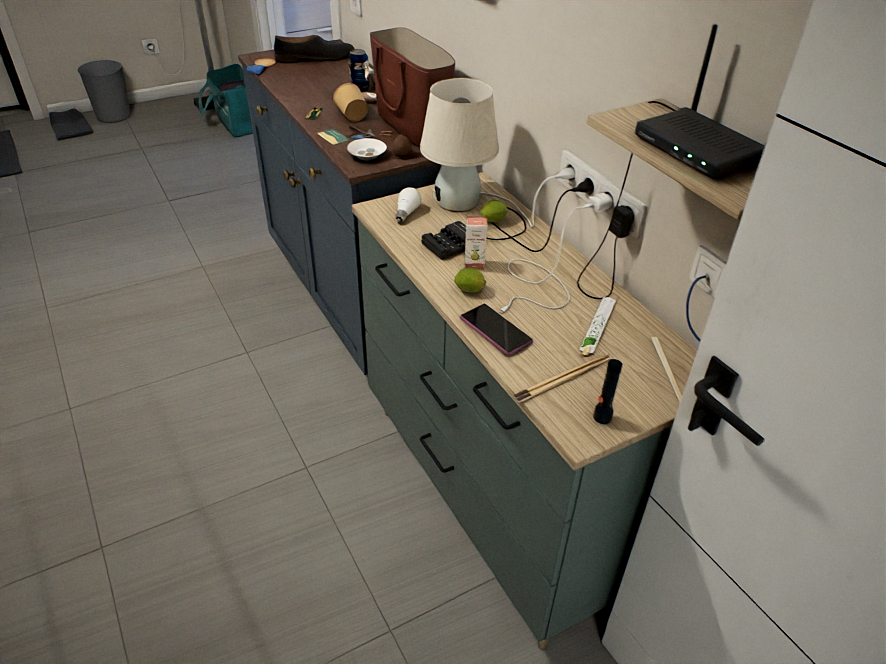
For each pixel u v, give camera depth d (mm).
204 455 2309
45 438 2346
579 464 1305
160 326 2775
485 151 1800
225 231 3280
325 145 2090
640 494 1526
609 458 1360
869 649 1105
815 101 896
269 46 3762
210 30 4263
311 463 2295
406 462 2307
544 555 1562
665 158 1237
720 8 1251
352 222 2063
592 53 1569
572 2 1576
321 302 2653
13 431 2366
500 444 1589
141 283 2978
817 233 952
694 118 1290
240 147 3895
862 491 1023
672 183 1477
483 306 1612
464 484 1866
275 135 2509
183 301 2893
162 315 2825
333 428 2407
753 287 1071
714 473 1278
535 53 1746
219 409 2460
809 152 925
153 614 1907
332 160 2030
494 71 1925
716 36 1276
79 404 2462
